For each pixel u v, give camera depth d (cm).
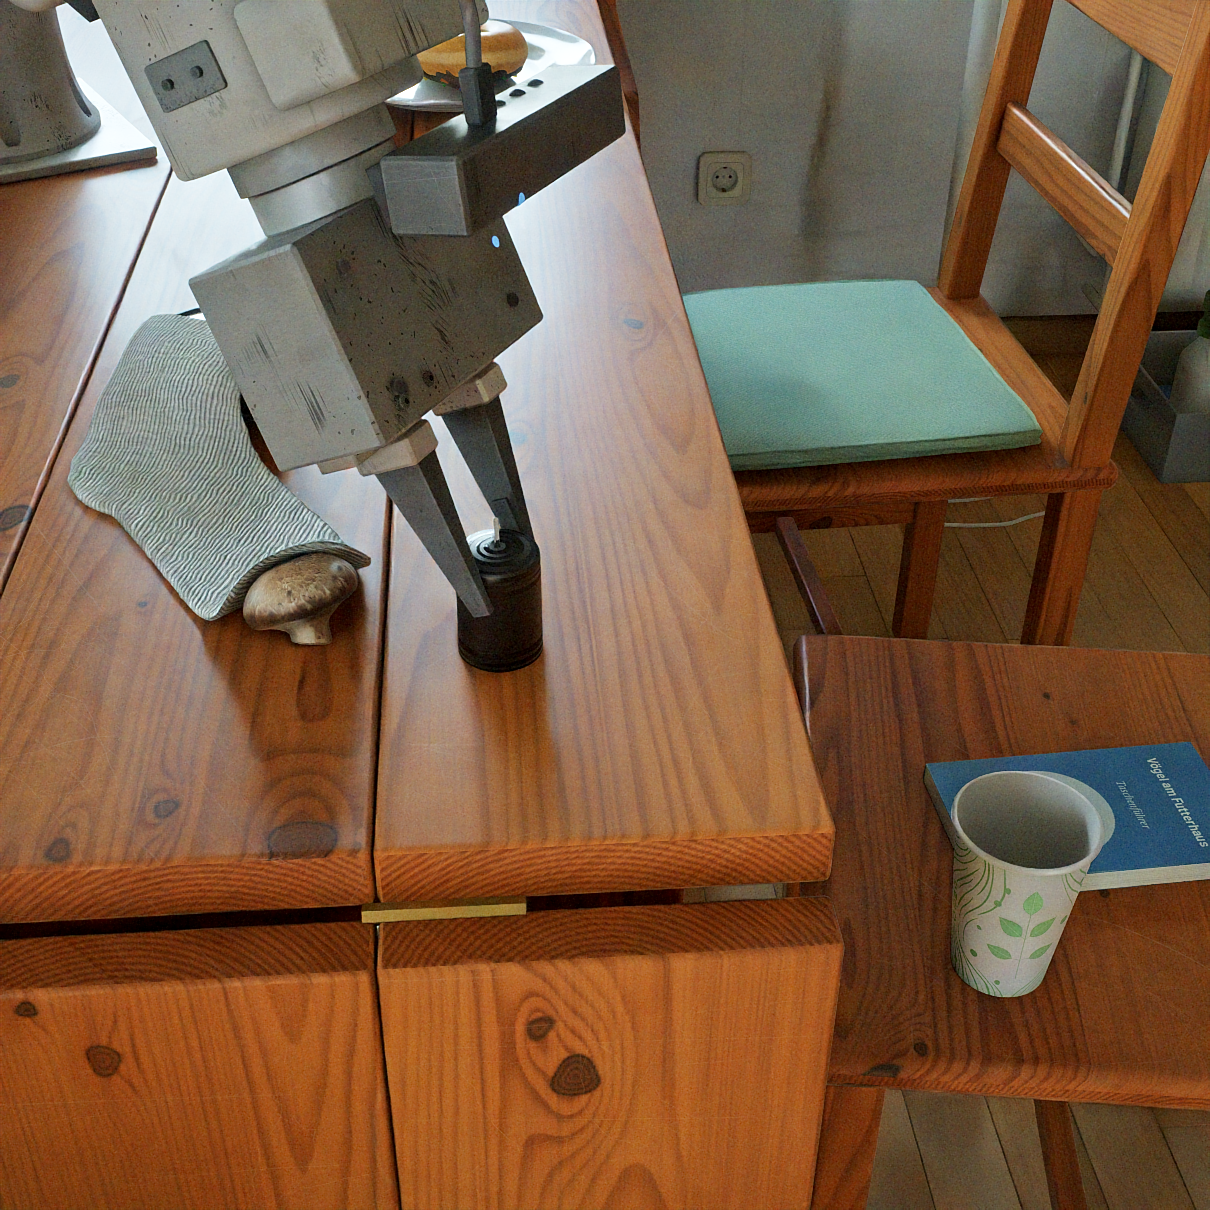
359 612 69.8
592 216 107.8
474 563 63.1
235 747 62.3
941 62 231.8
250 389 57.6
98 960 57.2
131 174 113.8
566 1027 59.2
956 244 164.5
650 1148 63.7
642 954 57.7
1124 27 132.4
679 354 90.8
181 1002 56.9
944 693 112.4
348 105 54.6
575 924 58.8
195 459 79.7
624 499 77.7
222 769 61.2
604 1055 60.3
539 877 58.9
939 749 107.4
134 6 53.4
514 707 64.4
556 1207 65.4
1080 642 193.7
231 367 57.5
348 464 57.7
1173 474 223.9
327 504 77.2
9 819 58.9
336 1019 58.0
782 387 144.3
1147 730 109.2
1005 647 116.9
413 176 50.6
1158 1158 133.9
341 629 68.8
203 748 62.2
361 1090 60.4
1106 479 138.8
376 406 56.2
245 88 53.7
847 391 143.8
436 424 83.8
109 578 71.9
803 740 62.9
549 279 99.2
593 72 58.4
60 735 62.8
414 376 58.2
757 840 58.7
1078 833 87.7
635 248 103.3
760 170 238.8
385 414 56.6
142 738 62.7
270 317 55.6
